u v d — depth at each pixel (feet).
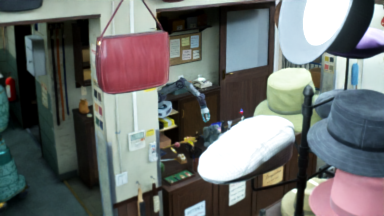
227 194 10.863
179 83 11.840
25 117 18.508
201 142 12.088
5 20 6.354
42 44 13.788
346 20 2.656
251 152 2.951
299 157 3.656
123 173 8.195
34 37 14.045
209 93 17.413
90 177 13.691
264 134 3.132
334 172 6.548
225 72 18.641
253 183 3.252
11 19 6.425
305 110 3.554
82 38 14.485
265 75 20.155
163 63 4.308
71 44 14.223
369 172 2.791
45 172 14.717
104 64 3.892
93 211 12.504
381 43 3.236
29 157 15.779
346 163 2.880
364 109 2.968
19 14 6.516
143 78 4.148
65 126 14.248
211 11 18.780
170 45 17.301
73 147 14.518
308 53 2.807
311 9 3.055
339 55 3.333
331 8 2.835
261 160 2.909
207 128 11.801
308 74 4.226
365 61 14.890
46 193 13.288
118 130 8.019
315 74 25.116
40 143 15.807
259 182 11.725
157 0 8.496
